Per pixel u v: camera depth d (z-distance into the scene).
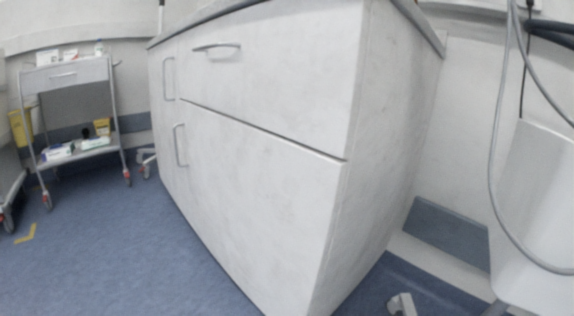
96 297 0.535
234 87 0.379
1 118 0.554
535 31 0.194
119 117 1.455
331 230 0.303
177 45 0.565
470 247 0.566
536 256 0.082
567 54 0.249
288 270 0.394
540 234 0.086
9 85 0.677
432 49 0.429
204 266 0.809
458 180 0.593
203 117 0.508
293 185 0.324
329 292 0.436
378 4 0.200
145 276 0.696
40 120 0.967
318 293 0.378
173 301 0.630
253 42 0.315
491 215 0.200
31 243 0.594
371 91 0.247
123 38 1.270
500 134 0.469
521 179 0.138
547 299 0.076
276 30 0.275
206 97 0.474
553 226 0.077
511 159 0.180
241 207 0.466
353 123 0.242
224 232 0.587
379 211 0.476
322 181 0.281
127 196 1.158
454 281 0.637
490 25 0.405
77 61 0.799
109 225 0.901
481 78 0.475
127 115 1.502
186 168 0.713
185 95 0.577
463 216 0.586
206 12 0.380
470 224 0.561
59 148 0.892
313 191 0.297
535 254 0.088
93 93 1.249
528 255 0.087
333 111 0.244
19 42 0.615
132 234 0.887
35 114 0.922
